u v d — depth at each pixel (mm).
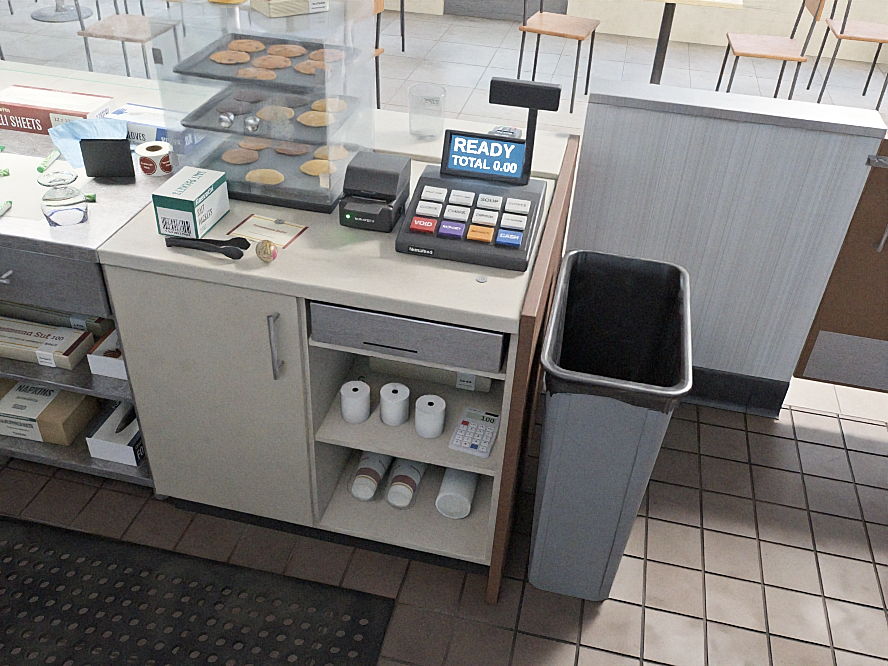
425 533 2146
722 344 2692
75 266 1814
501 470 1893
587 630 2080
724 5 4359
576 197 2517
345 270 1730
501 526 1956
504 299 1667
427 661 1991
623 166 2427
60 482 2406
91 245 1768
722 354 2714
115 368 2101
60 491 2378
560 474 1895
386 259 1774
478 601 2136
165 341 1880
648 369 2228
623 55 5990
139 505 2349
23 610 2056
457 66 5625
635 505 1910
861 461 2626
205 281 1752
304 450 1980
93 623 2023
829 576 2251
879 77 5833
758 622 2121
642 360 2240
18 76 2536
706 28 6252
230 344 1839
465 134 1892
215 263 1730
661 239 2531
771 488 2512
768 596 2188
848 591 2213
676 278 2065
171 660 1952
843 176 2297
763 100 2315
